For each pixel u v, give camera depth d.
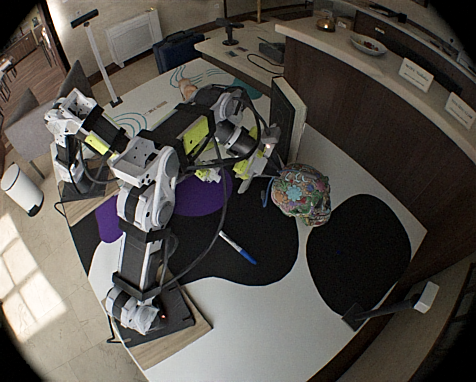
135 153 0.366
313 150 0.836
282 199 0.628
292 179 0.610
